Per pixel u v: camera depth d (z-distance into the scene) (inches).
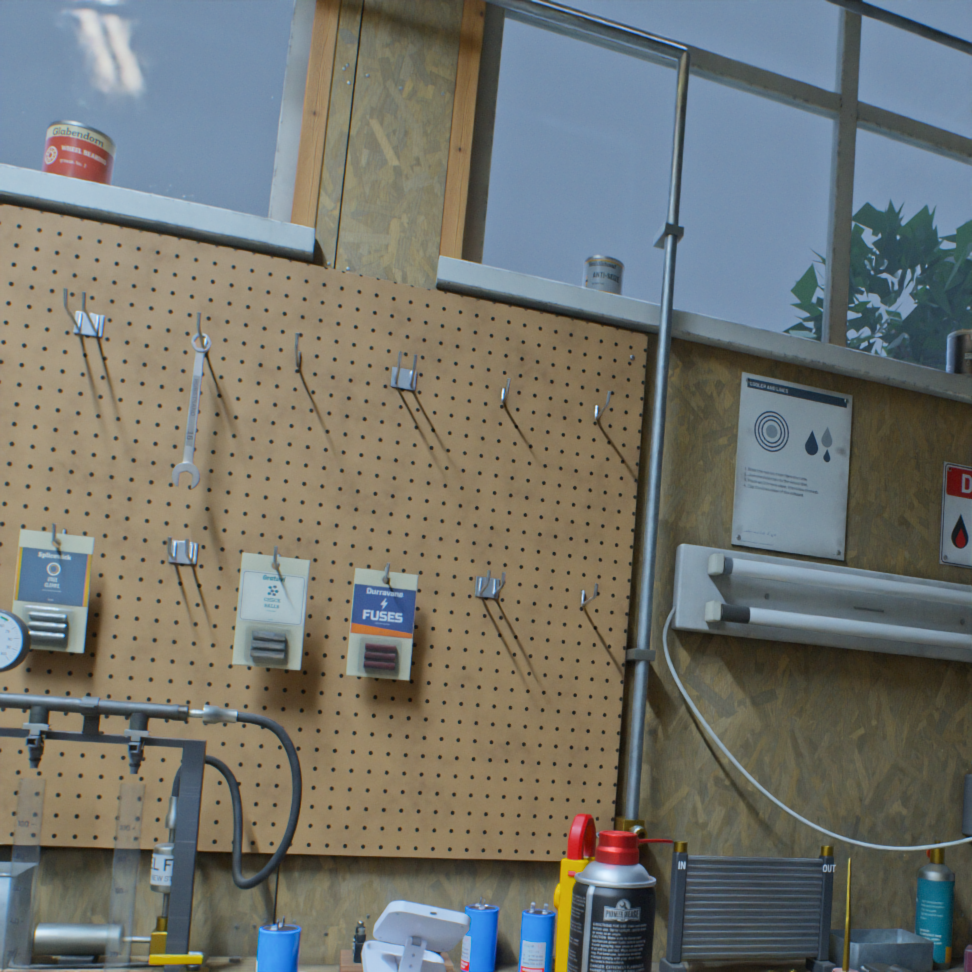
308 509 59.14
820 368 72.52
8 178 53.70
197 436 57.08
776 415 71.26
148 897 56.04
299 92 63.91
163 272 56.71
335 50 61.47
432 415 61.95
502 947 63.11
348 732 59.49
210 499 57.22
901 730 74.17
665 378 65.95
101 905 55.17
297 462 59.01
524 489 63.86
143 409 56.10
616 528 65.96
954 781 75.68
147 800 55.47
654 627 67.56
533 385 64.32
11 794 53.07
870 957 65.79
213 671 56.95
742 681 69.72
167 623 56.18
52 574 53.03
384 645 58.89
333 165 61.14
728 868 64.34
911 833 74.15
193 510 56.87
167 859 52.79
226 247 58.76
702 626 67.38
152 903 56.10
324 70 61.13
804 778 71.15
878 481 74.28
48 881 54.27
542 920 59.79
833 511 72.62
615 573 65.82
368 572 58.91
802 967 68.10
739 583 68.47
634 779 64.14
